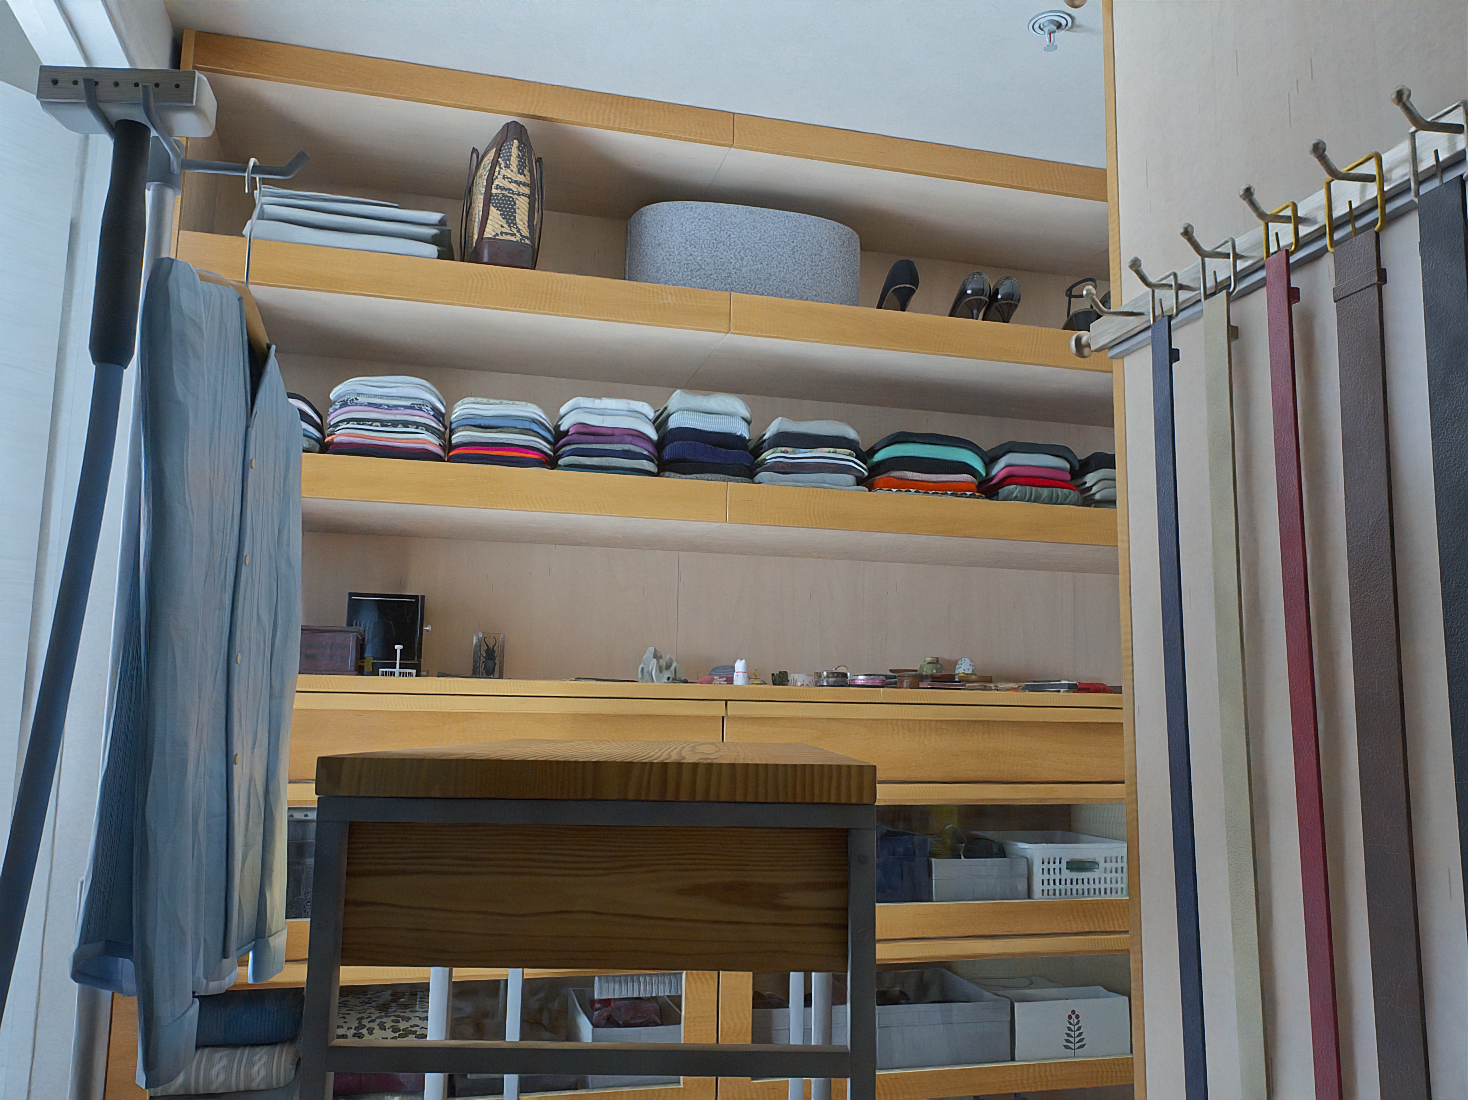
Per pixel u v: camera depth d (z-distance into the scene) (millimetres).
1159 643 971
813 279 2537
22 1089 1834
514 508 2196
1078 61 2220
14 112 1934
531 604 2617
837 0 2044
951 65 2240
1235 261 842
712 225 2489
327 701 2045
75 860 1905
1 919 828
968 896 2361
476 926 1073
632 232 2555
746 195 2650
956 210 2711
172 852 806
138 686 826
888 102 2377
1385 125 766
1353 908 758
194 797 895
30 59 2635
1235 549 817
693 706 2213
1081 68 2244
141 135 976
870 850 1063
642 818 1064
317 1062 1032
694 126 2393
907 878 2330
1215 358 850
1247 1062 787
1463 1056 674
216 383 924
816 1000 1481
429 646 2547
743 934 1075
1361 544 708
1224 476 833
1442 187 666
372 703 2064
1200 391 936
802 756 1267
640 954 1071
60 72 954
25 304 1928
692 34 2152
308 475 2107
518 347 2485
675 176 2563
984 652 2891
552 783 1055
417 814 1062
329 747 2056
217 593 972
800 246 2536
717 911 1077
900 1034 2286
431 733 2104
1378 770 686
